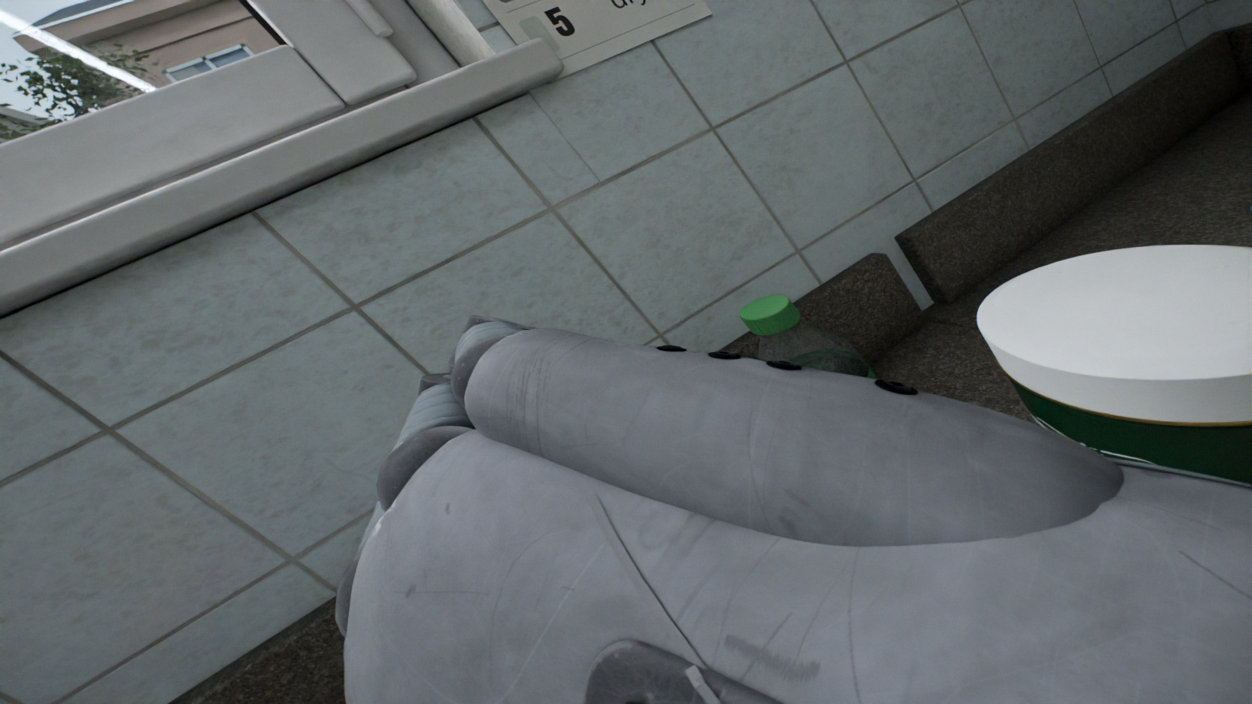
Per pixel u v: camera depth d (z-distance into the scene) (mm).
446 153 328
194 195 267
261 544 313
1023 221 492
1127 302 173
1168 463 169
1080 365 167
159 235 265
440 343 338
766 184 411
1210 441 156
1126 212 481
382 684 50
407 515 57
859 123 436
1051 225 506
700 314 401
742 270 410
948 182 477
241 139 354
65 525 280
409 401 334
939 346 421
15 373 268
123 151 332
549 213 354
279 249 302
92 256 256
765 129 406
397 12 397
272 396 308
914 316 453
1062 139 501
